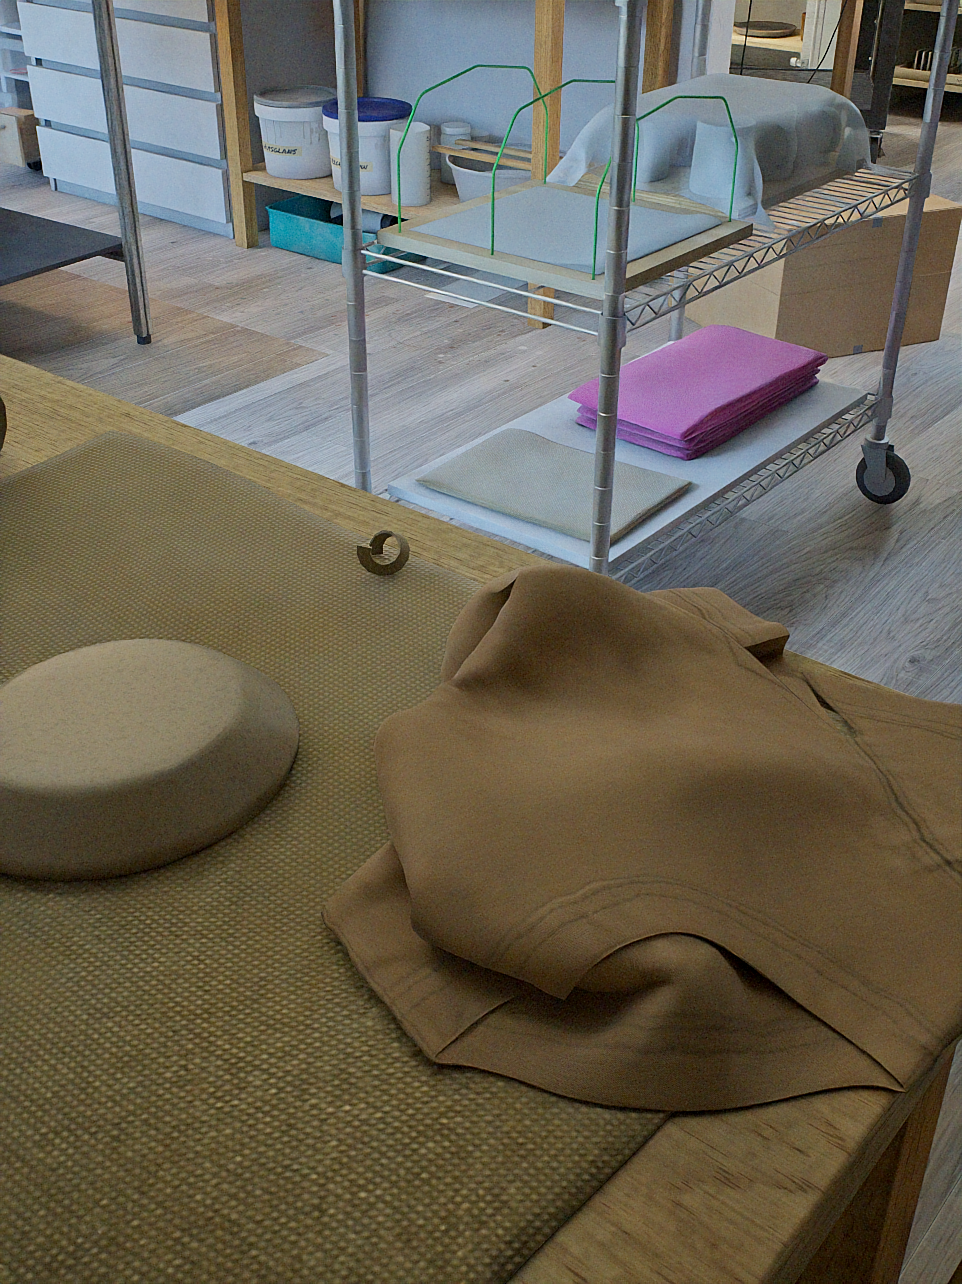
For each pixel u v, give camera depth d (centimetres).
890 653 218.4
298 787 48.9
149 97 394.4
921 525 254.4
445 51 388.2
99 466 70.0
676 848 42.7
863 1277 58.7
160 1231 34.3
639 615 53.8
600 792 43.9
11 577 61.1
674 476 218.4
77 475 69.2
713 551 245.9
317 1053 38.8
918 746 50.5
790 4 600.0
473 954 40.0
